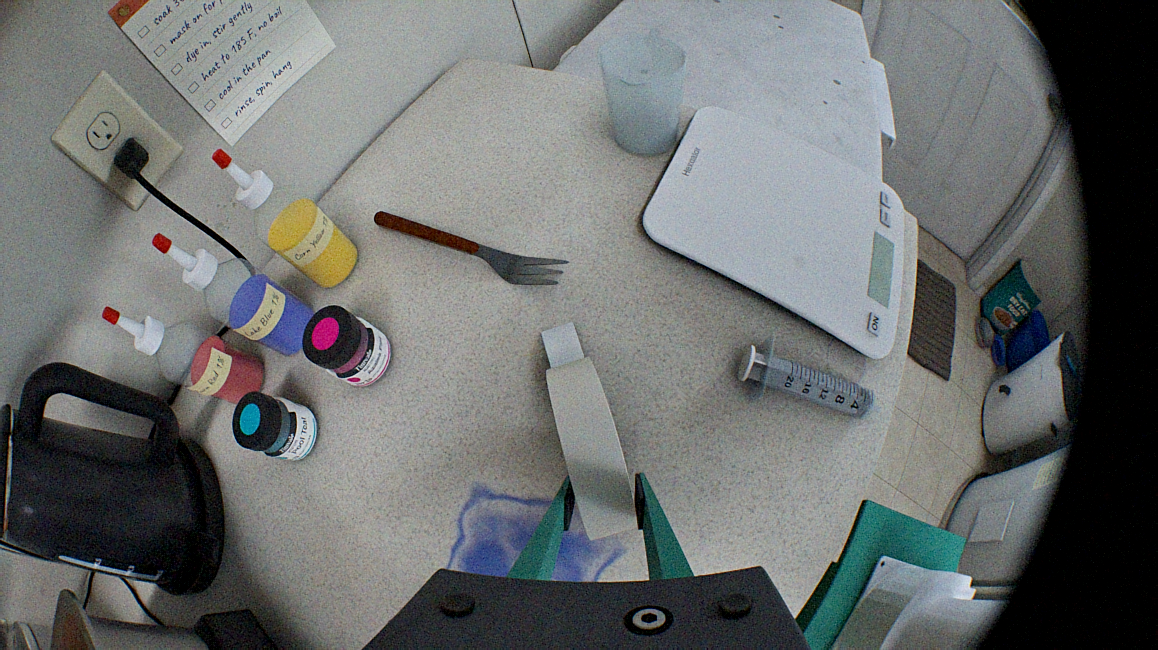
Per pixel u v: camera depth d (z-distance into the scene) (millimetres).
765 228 222
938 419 516
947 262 659
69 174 221
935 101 442
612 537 193
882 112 285
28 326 224
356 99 428
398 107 479
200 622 175
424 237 334
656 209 261
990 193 358
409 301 324
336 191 433
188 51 260
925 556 101
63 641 76
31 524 120
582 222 301
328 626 212
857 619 113
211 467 311
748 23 415
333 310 271
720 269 224
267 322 296
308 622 217
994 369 381
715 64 396
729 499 176
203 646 145
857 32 330
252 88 329
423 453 259
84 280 269
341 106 419
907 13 349
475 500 232
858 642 91
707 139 271
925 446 515
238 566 257
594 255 284
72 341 273
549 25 607
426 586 61
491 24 515
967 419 423
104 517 182
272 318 299
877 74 306
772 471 171
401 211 377
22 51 129
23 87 147
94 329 293
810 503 149
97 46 190
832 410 168
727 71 384
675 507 187
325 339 261
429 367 289
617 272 271
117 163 238
